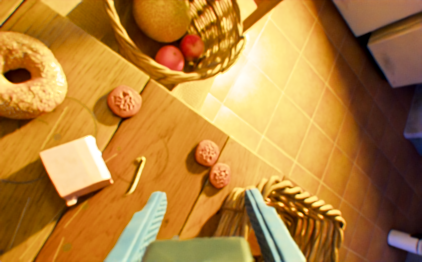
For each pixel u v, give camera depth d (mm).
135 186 287
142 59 421
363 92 1983
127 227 126
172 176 312
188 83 655
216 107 1215
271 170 406
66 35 245
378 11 1568
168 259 57
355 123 1924
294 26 1514
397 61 1804
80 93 254
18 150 227
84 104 256
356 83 1924
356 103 1927
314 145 1643
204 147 330
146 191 294
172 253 59
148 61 427
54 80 223
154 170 299
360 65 1951
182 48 585
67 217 249
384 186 2224
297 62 1536
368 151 2047
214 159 338
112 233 274
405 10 1480
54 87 222
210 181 337
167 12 475
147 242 124
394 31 1673
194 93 663
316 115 1649
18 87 208
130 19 560
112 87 271
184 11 499
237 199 332
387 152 2243
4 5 218
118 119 275
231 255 58
